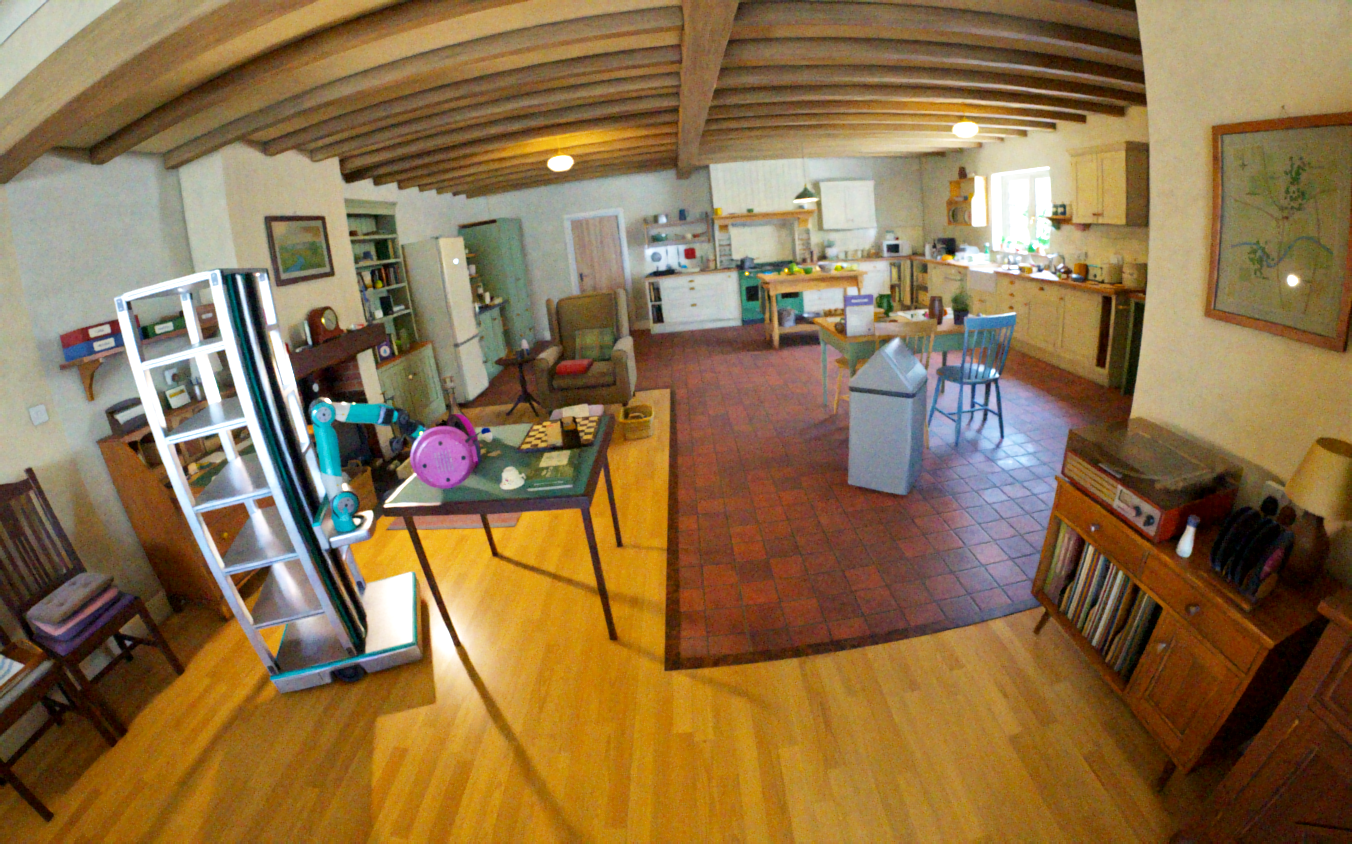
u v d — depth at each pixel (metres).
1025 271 4.739
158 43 0.917
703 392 4.917
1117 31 1.862
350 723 1.462
